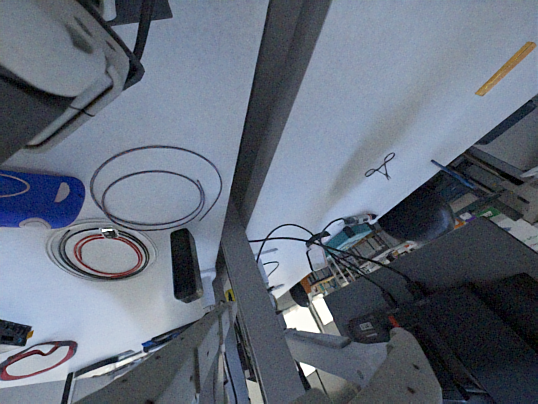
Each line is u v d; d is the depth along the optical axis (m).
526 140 1.585
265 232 0.569
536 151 1.547
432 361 0.342
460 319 0.327
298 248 0.860
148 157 0.238
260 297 0.392
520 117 1.584
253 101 0.774
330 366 0.347
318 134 0.325
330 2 0.187
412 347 0.061
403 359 0.056
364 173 0.516
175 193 0.304
